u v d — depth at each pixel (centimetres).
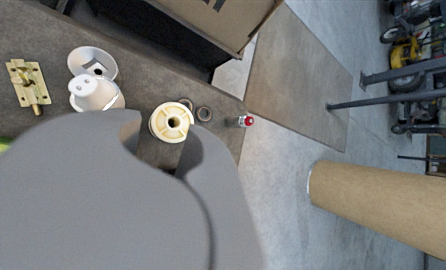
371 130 264.9
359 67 238.3
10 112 16.7
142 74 23.3
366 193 120.3
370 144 262.0
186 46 43.4
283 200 141.7
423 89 285.4
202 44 40.0
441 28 620.2
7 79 16.6
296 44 151.9
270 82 132.1
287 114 144.0
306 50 161.0
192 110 26.7
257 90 124.1
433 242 92.7
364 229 245.7
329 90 186.4
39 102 17.3
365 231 247.9
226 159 7.2
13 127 16.8
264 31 128.7
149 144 23.8
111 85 12.4
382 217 111.3
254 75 122.5
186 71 51.9
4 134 16.4
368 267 254.0
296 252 151.6
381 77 223.7
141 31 42.4
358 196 123.7
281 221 140.1
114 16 38.9
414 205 99.3
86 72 17.0
